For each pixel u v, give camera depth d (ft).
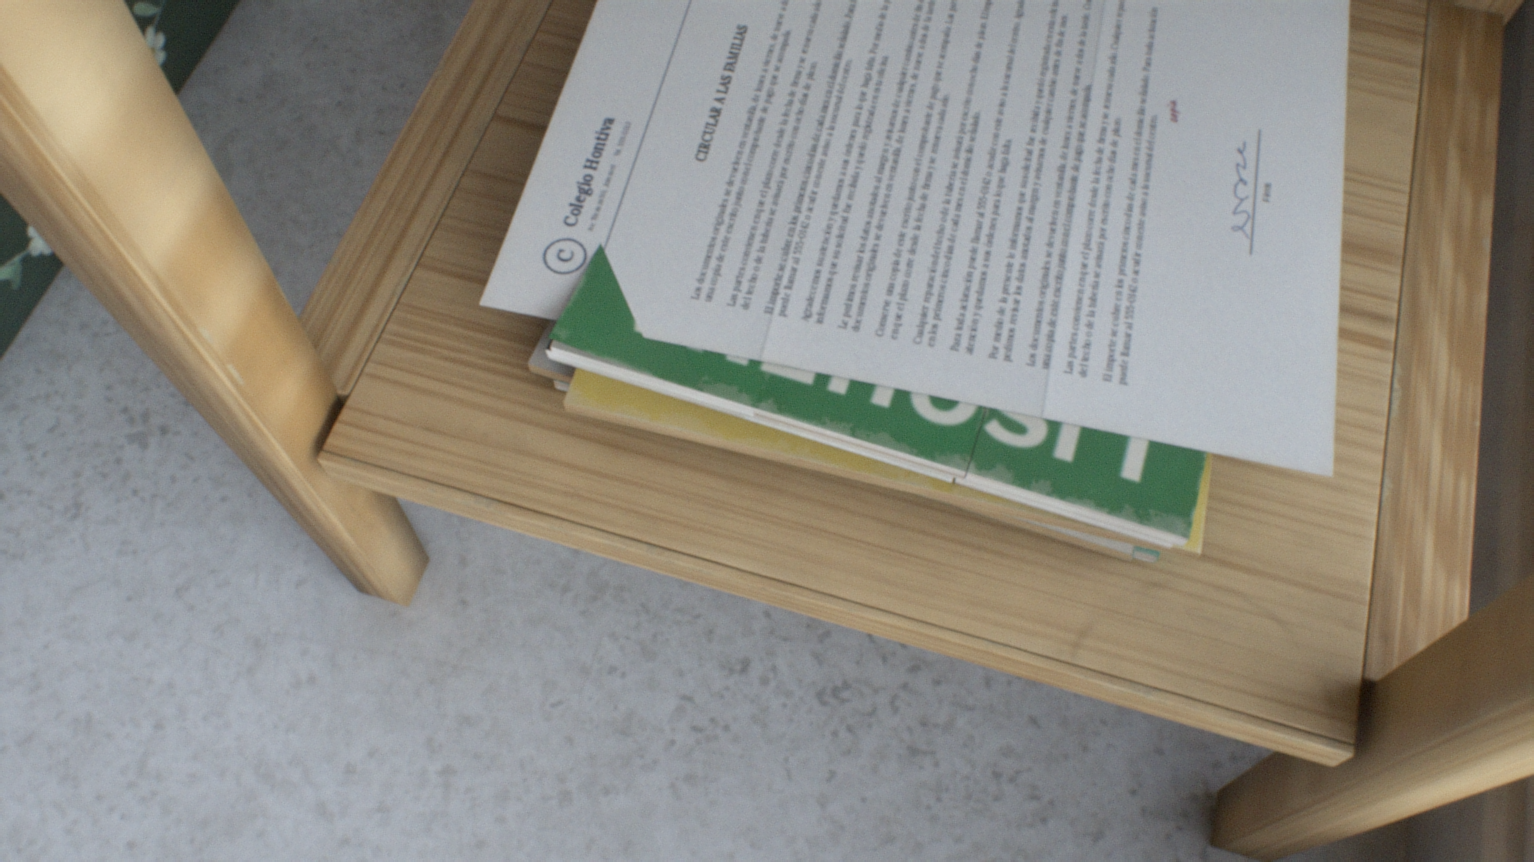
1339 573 1.383
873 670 1.865
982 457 1.330
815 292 1.415
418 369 1.479
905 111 1.534
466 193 1.592
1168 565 1.384
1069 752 1.816
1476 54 1.721
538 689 1.845
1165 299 1.420
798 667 1.866
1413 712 1.220
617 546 1.388
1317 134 1.528
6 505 1.960
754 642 1.882
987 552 1.388
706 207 1.465
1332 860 1.755
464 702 1.835
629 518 1.399
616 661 1.865
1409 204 1.608
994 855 1.751
